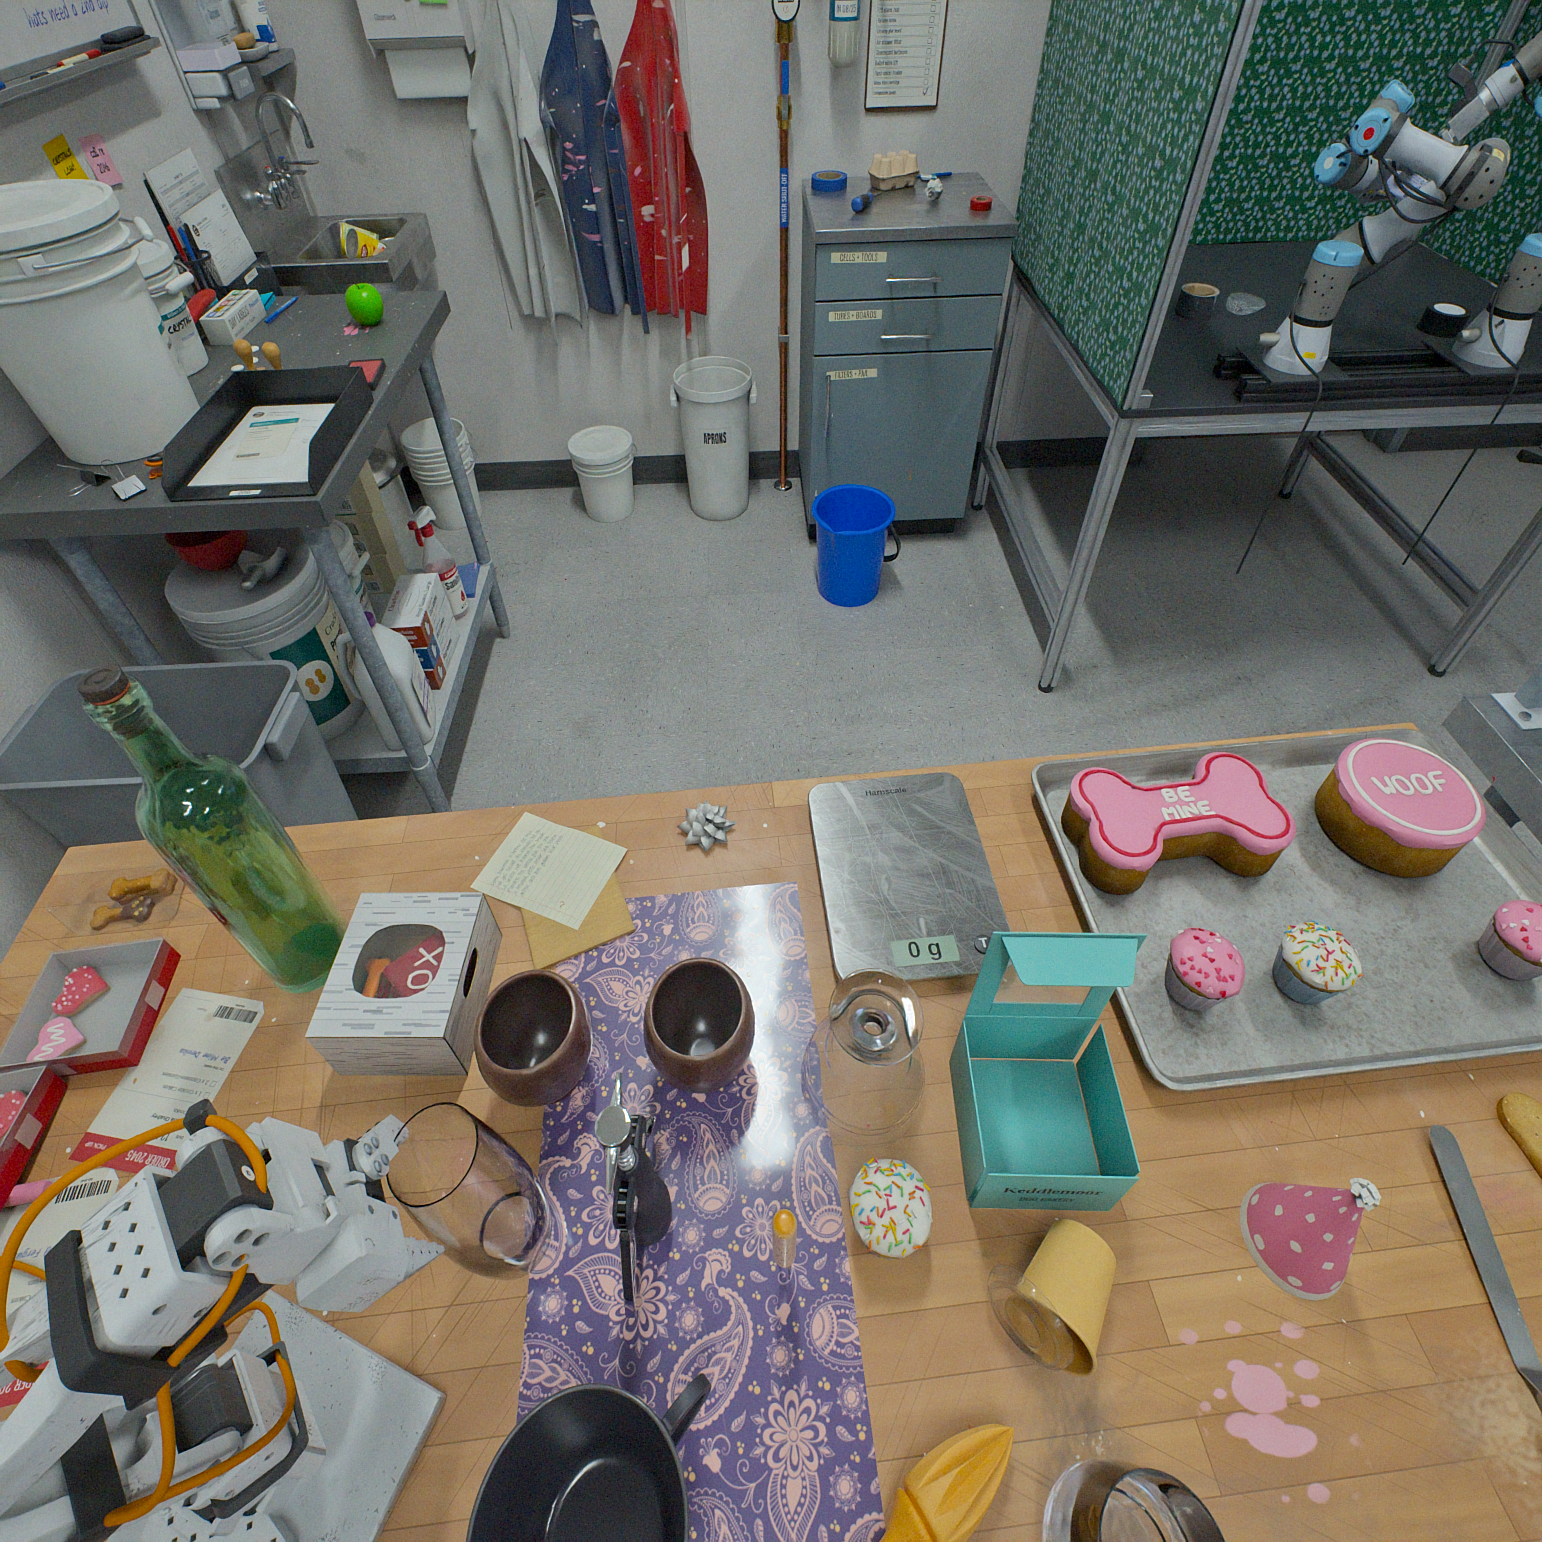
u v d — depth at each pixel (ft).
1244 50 4.293
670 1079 1.887
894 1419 1.640
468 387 9.243
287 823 4.622
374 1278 1.221
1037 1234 1.852
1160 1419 1.632
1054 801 2.674
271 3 6.928
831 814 2.585
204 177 6.301
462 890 2.496
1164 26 4.907
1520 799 2.860
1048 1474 1.580
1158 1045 2.130
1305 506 9.526
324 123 7.513
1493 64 6.908
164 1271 0.975
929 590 8.601
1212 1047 2.123
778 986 2.259
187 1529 1.487
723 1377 1.685
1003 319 8.240
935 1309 1.761
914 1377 1.684
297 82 7.299
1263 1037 2.138
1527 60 5.132
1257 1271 1.796
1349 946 2.128
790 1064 2.114
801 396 9.153
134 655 5.086
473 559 9.140
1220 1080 1.988
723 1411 1.648
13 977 2.330
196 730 5.033
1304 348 5.503
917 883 2.408
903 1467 1.591
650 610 8.467
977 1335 1.729
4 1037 2.211
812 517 8.838
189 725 5.004
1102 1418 1.634
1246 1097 2.043
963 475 8.572
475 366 9.086
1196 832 2.406
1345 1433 1.612
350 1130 2.032
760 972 2.288
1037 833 2.596
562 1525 1.522
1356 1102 2.030
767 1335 1.731
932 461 8.445
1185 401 5.704
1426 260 7.457
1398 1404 1.640
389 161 7.737
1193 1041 2.135
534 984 2.044
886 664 7.842
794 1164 1.954
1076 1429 1.624
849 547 7.898
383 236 7.907
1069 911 2.406
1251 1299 1.762
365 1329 1.757
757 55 7.315
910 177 7.605
